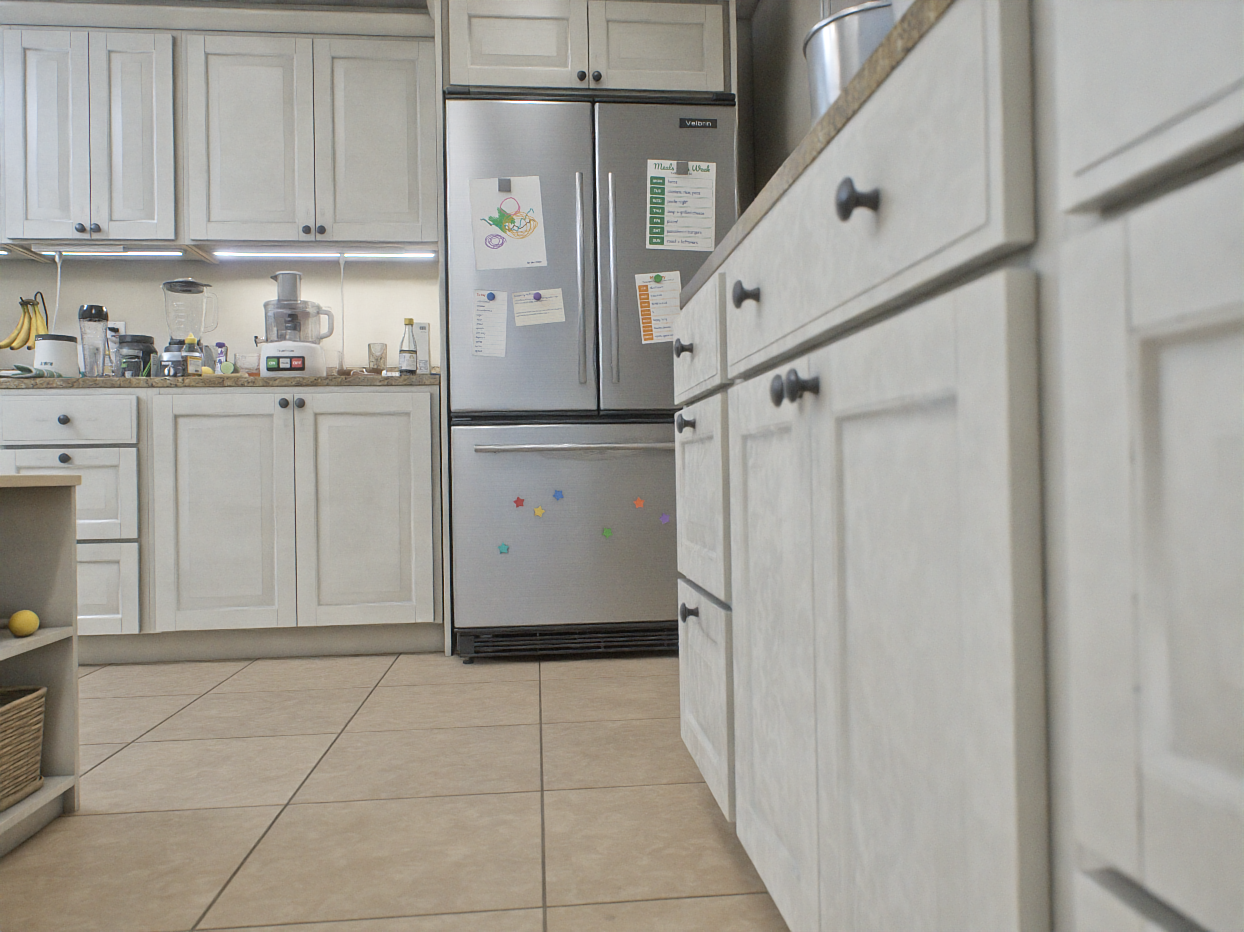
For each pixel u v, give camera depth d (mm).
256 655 2999
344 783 1755
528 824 1533
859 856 733
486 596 2801
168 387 2910
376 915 1224
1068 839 474
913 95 599
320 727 2152
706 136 2888
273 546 2925
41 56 3180
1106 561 406
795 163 932
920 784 613
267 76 3254
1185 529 365
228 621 2901
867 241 686
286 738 2066
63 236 3176
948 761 577
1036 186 494
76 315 3491
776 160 3418
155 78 3214
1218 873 343
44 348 3014
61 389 2877
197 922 1218
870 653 701
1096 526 413
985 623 517
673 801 1627
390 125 3296
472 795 1676
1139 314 382
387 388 2979
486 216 2814
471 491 2800
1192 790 356
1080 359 423
